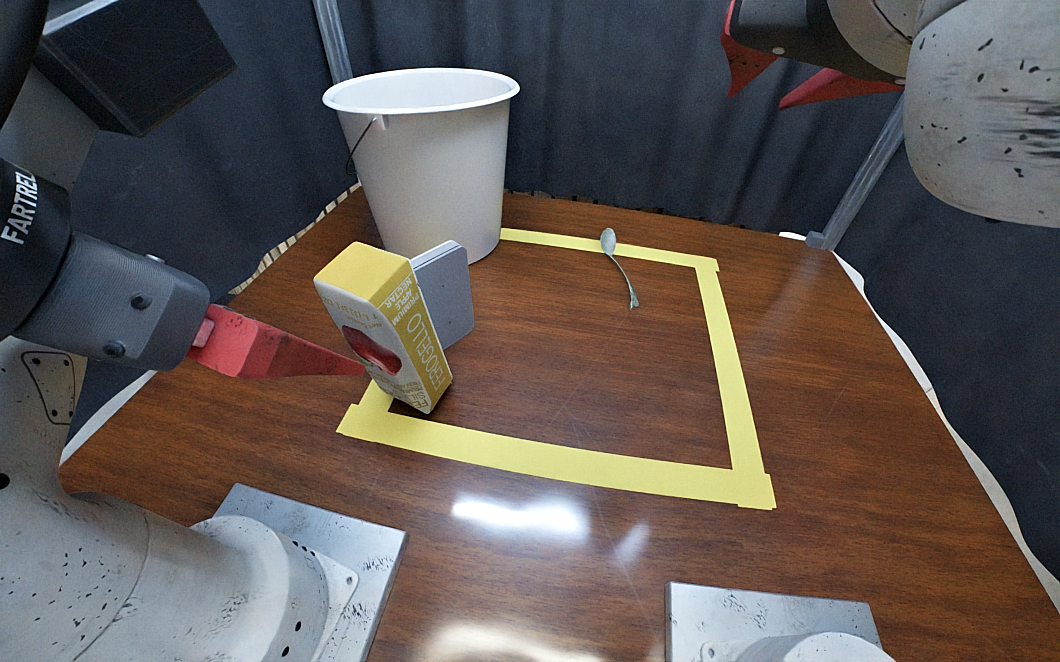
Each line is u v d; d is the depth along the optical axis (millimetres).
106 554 125
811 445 410
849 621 271
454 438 400
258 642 193
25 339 85
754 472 385
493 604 290
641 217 772
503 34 612
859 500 362
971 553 321
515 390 451
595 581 307
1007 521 949
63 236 88
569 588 302
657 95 634
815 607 279
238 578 200
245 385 425
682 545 331
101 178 354
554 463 387
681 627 270
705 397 456
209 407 399
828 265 698
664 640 275
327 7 567
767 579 309
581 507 355
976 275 437
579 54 614
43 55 75
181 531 176
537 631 277
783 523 346
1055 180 53
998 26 51
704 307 578
